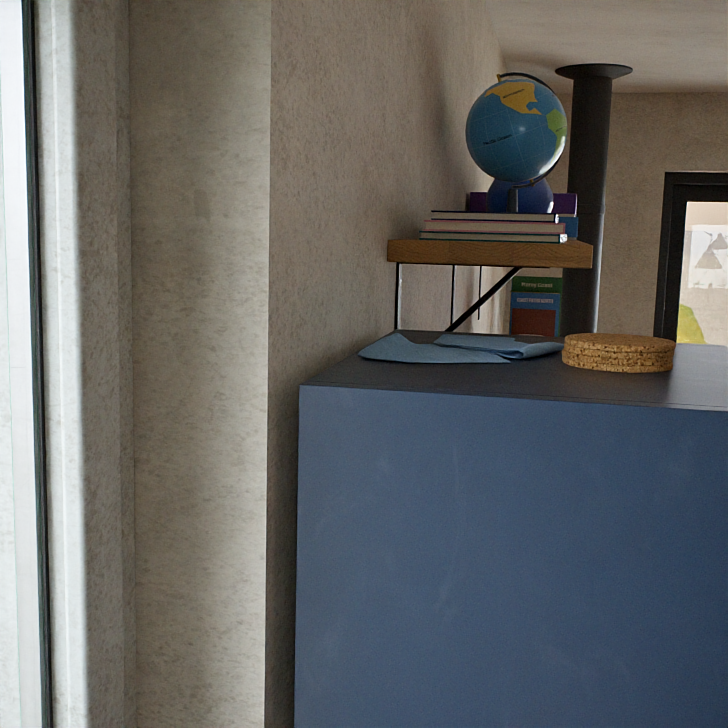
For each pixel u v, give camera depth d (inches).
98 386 23.99
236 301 26.66
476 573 26.85
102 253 23.80
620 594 25.99
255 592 27.82
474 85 80.59
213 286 26.76
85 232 22.89
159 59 26.16
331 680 28.36
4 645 25.03
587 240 121.77
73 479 23.57
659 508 25.42
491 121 58.64
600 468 25.63
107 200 23.90
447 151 64.70
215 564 27.99
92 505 24.03
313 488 27.61
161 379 27.53
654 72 121.47
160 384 27.56
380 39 39.89
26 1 22.21
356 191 36.92
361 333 39.42
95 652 24.65
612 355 31.32
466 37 72.39
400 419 26.71
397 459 26.90
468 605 27.04
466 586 26.97
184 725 29.02
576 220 76.51
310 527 27.81
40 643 24.51
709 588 25.42
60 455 23.83
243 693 28.39
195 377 27.28
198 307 26.95
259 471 27.24
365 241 39.17
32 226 23.01
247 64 25.62
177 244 26.82
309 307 30.89
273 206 26.42
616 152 140.75
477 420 26.21
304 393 27.26
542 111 58.19
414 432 26.67
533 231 45.16
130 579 28.26
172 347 27.31
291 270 28.56
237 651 28.24
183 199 26.59
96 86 23.02
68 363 23.14
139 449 28.02
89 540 23.97
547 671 26.78
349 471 27.28
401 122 46.09
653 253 141.60
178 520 28.06
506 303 147.64
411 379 28.66
